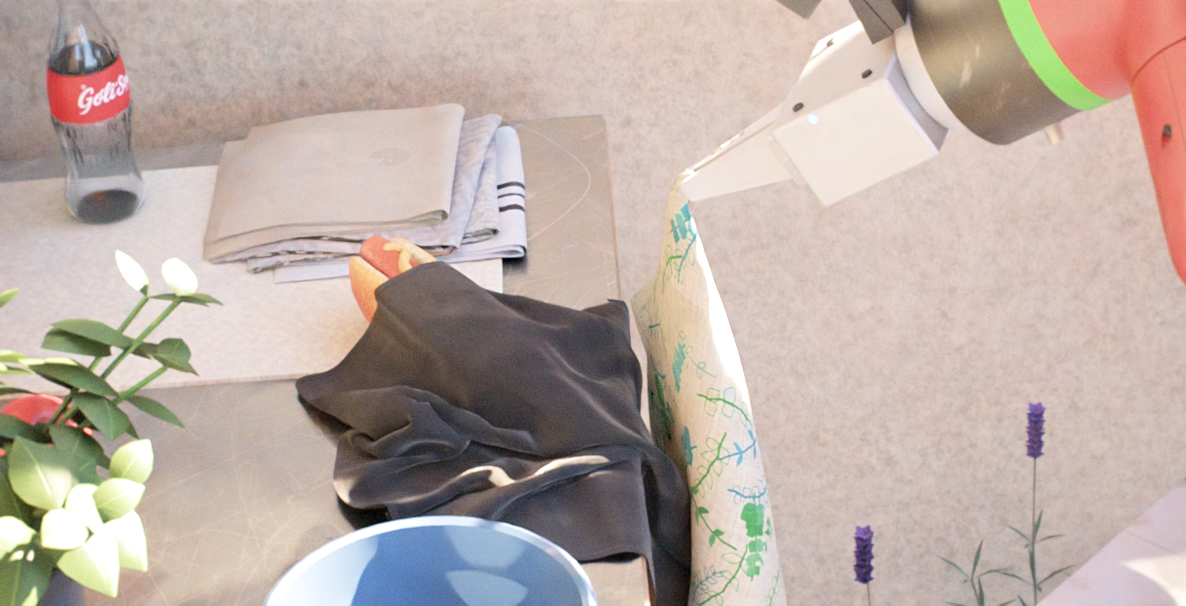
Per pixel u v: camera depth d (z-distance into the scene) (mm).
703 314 1527
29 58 1966
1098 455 2199
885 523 2225
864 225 2073
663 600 1621
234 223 1759
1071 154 2047
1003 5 1342
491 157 1798
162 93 1987
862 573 2016
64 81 1727
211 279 1725
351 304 1693
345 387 1617
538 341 1576
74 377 1349
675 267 1531
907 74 1395
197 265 1739
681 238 1519
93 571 1263
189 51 1970
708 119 2019
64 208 1807
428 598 1316
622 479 1533
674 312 1546
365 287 1634
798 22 1979
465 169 1775
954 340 2132
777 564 1601
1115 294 2116
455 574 1311
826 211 2065
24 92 1981
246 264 1737
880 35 1410
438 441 1551
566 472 1519
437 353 1580
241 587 1479
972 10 1354
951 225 2076
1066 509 2226
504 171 1796
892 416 2169
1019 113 1371
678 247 1524
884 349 2134
